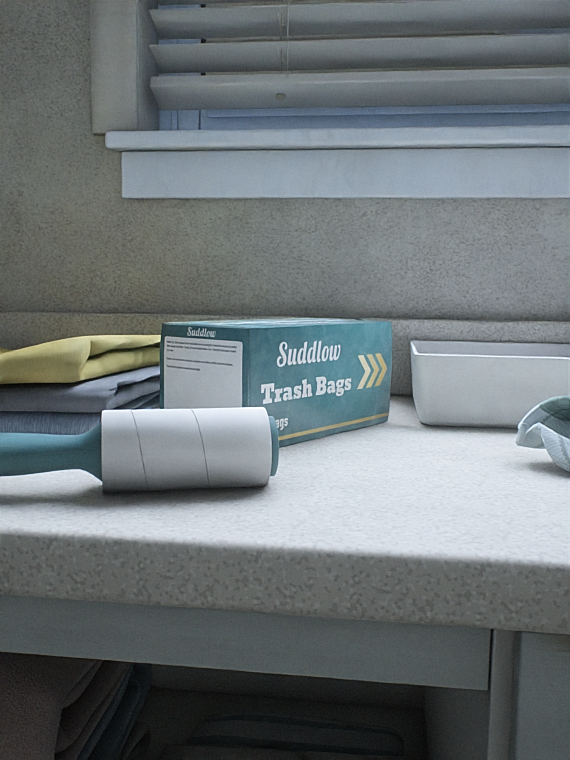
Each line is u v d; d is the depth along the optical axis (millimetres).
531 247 923
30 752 577
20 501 457
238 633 435
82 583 400
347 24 969
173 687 1034
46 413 631
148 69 1000
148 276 991
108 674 724
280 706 992
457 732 579
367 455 598
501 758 422
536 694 395
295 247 961
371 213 944
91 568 398
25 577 404
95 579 398
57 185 993
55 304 1012
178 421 473
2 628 455
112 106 960
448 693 661
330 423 672
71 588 401
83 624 447
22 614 452
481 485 510
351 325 686
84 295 1005
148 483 469
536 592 368
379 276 951
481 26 955
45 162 991
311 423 650
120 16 948
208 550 389
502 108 974
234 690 1023
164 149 953
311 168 935
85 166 985
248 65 995
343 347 678
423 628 420
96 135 977
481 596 372
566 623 368
